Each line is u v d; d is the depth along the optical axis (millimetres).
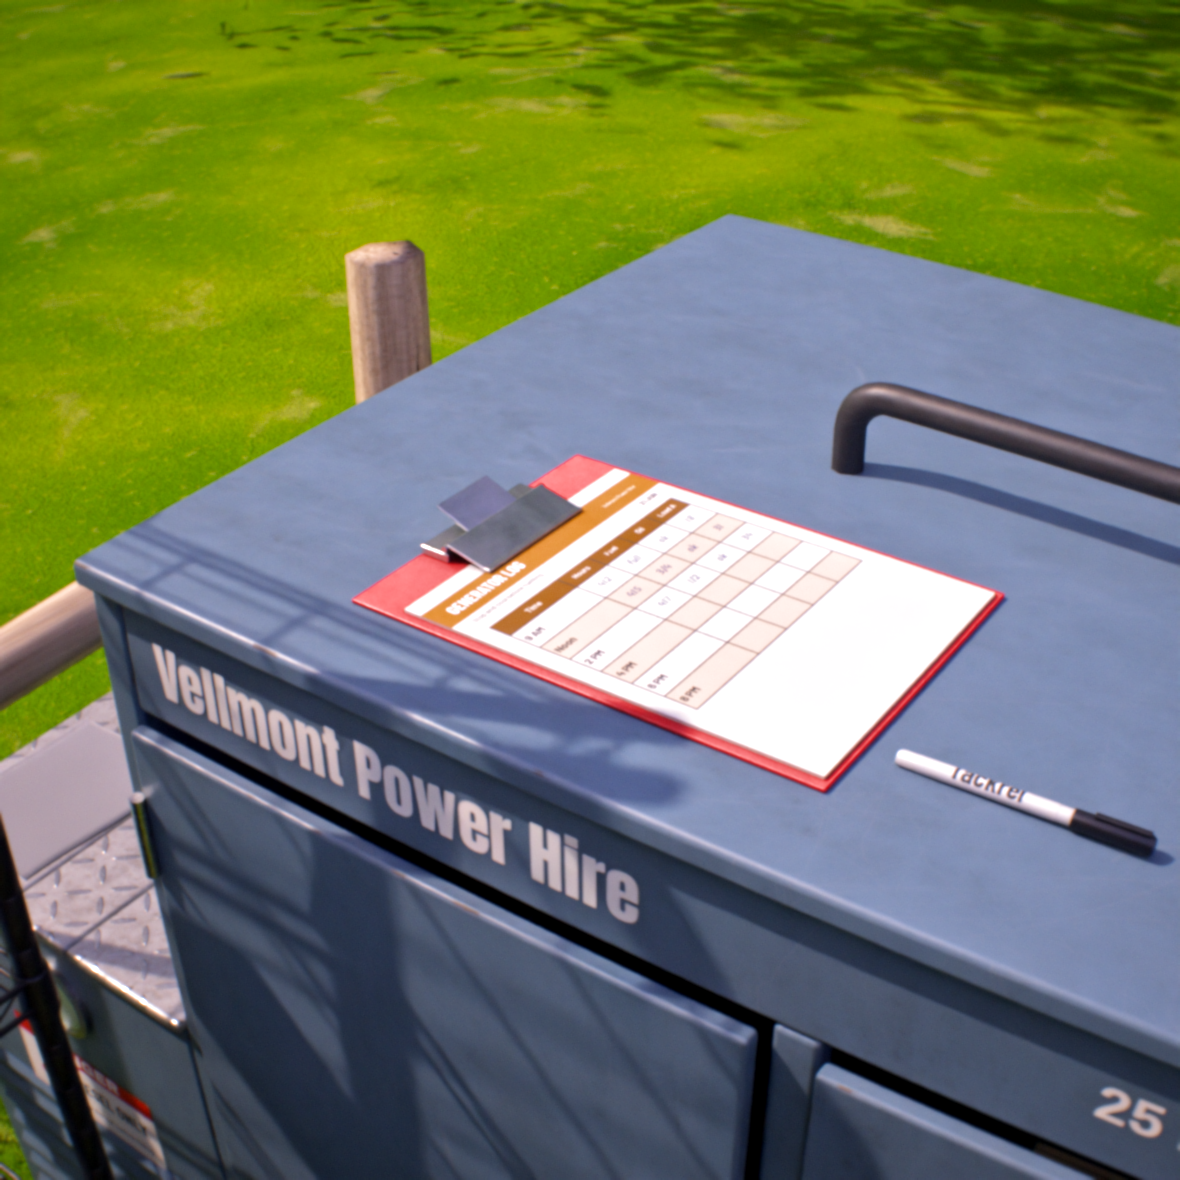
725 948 853
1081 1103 753
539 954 924
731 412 1216
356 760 971
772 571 1015
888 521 1078
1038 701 906
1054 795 835
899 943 761
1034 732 881
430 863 1401
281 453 1168
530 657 939
